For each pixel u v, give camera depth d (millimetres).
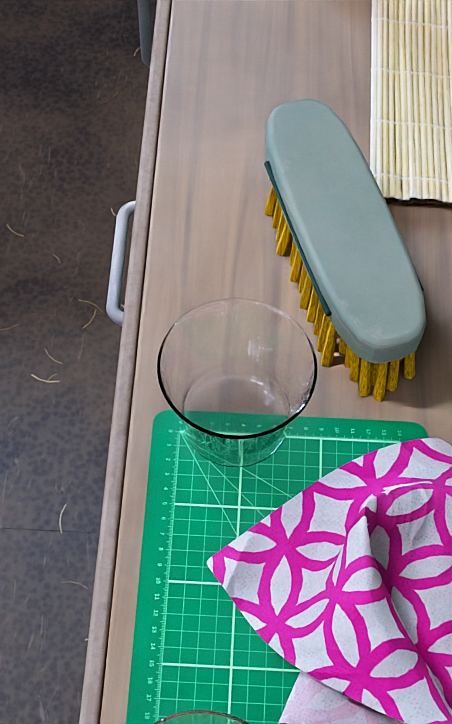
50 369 1833
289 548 751
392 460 781
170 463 779
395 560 747
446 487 747
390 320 750
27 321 1873
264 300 843
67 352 1848
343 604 692
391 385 804
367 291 760
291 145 816
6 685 1600
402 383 813
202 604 734
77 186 2001
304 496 768
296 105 833
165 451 783
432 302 844
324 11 978
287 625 720
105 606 736
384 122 910
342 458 783
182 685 710
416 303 756
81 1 2206
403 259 772
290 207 794
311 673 692
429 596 737
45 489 1737
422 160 892
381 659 679
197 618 730
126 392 808
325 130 823
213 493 769
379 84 928
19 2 2202
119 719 702
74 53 2144
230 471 777
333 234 781
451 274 856
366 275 766
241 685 710
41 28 2172
